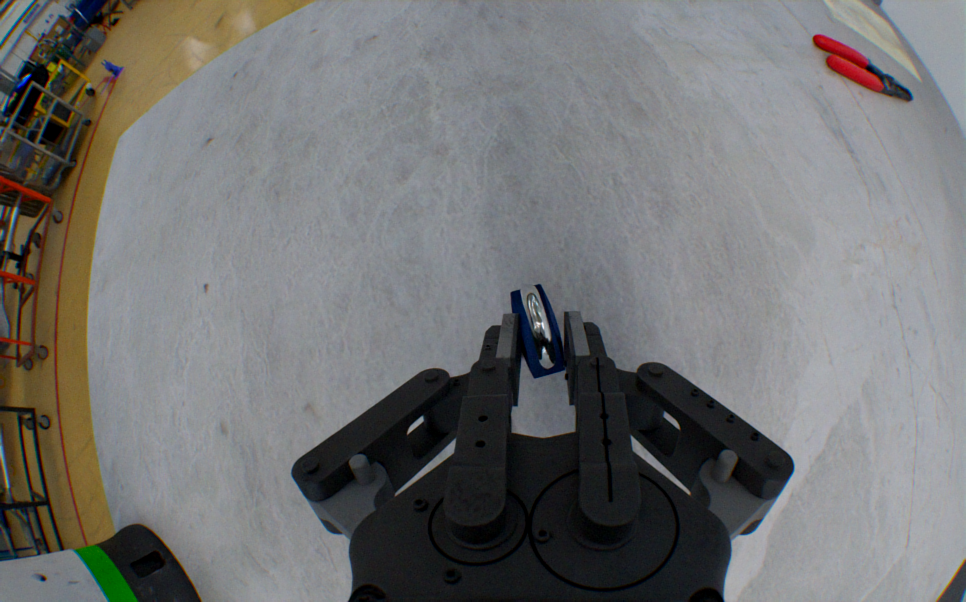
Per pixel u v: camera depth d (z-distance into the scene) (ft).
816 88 0.629
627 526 0.187
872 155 0.567
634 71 0.724
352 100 0.840
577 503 0.228
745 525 0.206
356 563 0.206
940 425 0.393
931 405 0.422
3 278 3.925
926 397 0.434
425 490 0.260
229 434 0.746
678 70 0.707
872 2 0.594
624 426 0.267
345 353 0.725
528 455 0.281
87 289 5.116
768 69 0.665
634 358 0.630
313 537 0.672
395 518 0.237
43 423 4.782
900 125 0.542
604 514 0.192
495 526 0.207
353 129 0.820
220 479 0.733
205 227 0.865
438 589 0.184
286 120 0.874
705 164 0.661
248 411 0.746
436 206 0.744
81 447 4.561
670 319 0.629
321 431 0.707
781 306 0.587
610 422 0.274
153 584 0.589
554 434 0.633
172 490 0.758
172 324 0.836
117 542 0.623
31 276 6.255
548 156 0.722
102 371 0.892
